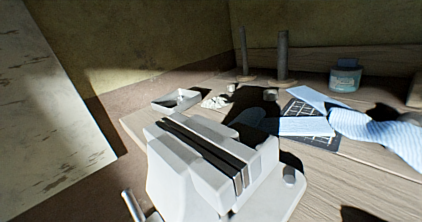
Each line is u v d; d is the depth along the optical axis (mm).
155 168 170
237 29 820
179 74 705
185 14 662
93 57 497
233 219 200
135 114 564
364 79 500
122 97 576
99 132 534
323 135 312
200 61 763
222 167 131
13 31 373
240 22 791
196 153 150
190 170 134
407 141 244
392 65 470
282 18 648
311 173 252
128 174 654
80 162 517
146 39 585
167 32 630
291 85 548
